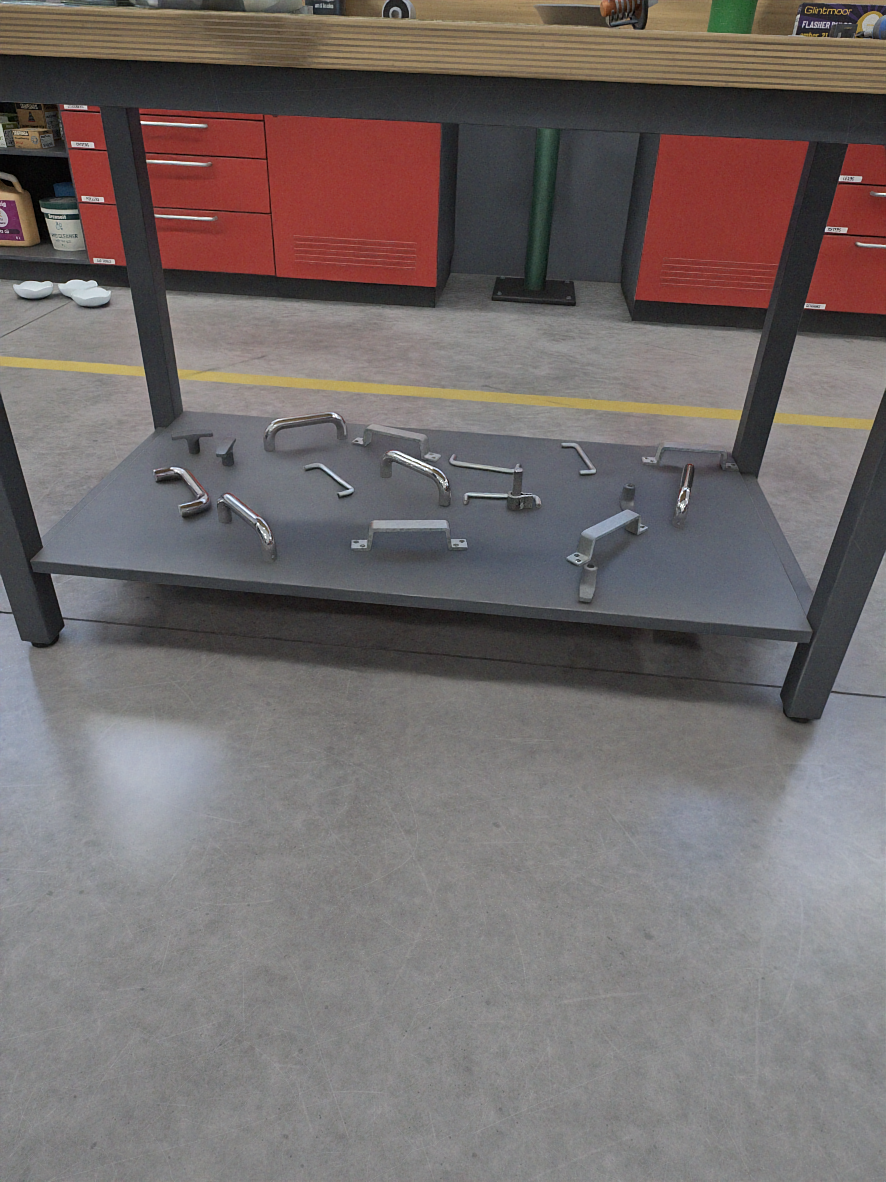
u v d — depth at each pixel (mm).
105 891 938
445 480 1390
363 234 2965
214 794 1065
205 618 1391
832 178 1330
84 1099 754
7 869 958
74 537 1274
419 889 956
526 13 1305
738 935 921
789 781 1122
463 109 836
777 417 2288
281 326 2856
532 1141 738
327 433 1655
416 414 2209
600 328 2983
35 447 1943
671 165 2739
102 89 862
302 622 1391
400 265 3010
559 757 1145
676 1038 821
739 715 1233
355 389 2353
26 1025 808
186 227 3019
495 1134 742
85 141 2896
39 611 1262
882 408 988
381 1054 797
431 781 1098
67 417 2103
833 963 896
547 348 2754
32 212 3288
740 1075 793
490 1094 770
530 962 884
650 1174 720
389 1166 717
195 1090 764
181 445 1579
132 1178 703
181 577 1201
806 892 972
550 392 2393
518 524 1362
